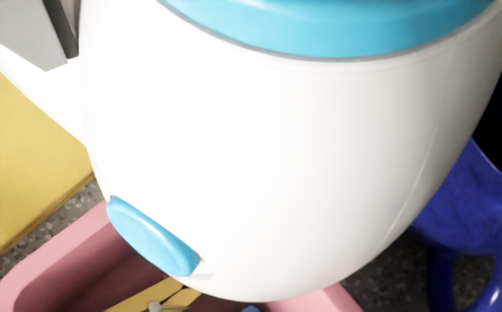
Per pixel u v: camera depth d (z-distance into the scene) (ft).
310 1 0.313
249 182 0.382
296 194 0.383
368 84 0.337
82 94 0.440
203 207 0.408
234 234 0.418
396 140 0.363
